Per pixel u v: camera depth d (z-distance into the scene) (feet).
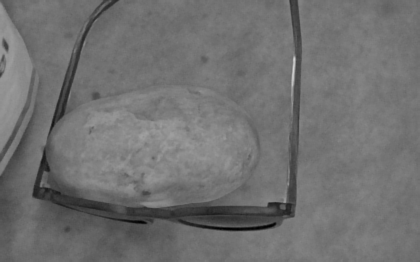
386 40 1.999
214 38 2.001
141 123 1.777
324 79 1.985
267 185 1.947
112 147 1.767
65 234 1.932
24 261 1.922
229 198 1.943
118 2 2.016
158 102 1.803
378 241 1.926
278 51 1.996
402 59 1.992
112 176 1.772
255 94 1.980
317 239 1.927
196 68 1.990
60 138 1.810
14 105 1.807
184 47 1.998
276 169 1.953
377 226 1.931
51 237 1.931
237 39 2.001
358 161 1.955
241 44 1.999
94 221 1.936
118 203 1.810
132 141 1.765
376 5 2.012
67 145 1.795
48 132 1.968
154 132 1.768
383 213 1.936
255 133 1.840
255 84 1.984
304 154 1.958
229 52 1.996
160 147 1.762
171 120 1.778
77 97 1.981
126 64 1.992
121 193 1.786
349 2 2.014
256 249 1.925
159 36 2.003
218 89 1.982
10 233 1.932
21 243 1.929
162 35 2.003
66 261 1.922
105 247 1.927
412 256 1.921
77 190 1.801
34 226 1.935
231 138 1.793
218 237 1.929
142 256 1.923
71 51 1.998
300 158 1.956
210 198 1.824
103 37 2.003
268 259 1.921
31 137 1.966
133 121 1.780
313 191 1.944
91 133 1.783
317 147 1.960
